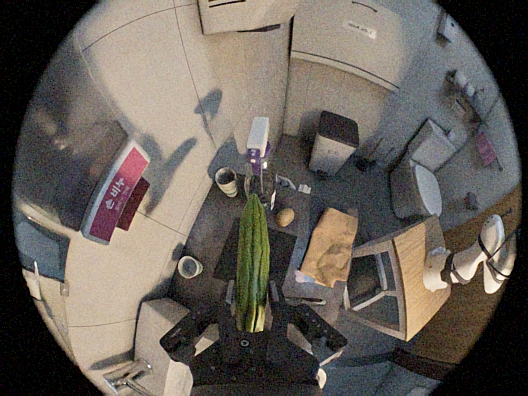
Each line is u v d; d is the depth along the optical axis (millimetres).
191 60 200
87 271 101
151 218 249
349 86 881
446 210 815
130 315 180
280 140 1530
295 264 375
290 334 293
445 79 345
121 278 174
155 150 219
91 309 86
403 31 272
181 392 145
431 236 409
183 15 112
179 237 361
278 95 917
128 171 102
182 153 295
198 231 408
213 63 259
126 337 146
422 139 790
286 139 1538
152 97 168
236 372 50
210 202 446
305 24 525
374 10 258
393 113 879
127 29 55
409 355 404
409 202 954
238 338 79
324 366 657
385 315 803
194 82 240
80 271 87
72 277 69
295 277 360
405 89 656
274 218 427
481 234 121
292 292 344
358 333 769
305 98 1125
